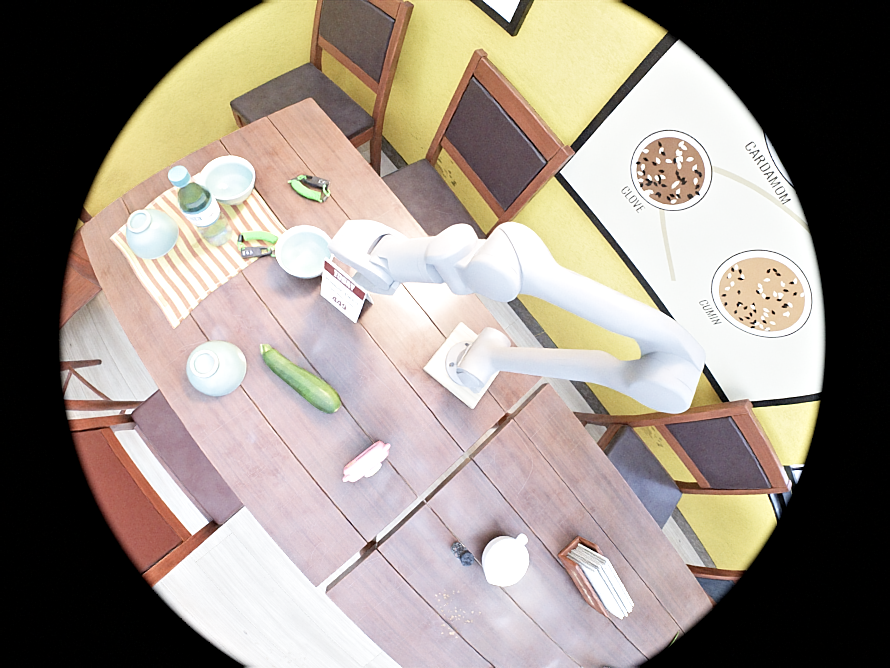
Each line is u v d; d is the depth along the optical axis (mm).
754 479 931
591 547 703
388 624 615
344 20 981
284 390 665
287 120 792
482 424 755
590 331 1364
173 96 1006
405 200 1165
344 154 811
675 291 931
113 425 738
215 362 579
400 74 1247
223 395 633
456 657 630
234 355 622
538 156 906
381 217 800
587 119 837
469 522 701
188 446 840
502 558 655
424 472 701
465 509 705
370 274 505
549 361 487
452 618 648
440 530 683
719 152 627
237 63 1089
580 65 753
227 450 614
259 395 651
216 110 1210
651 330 312
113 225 632
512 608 682
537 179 951
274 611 1160
